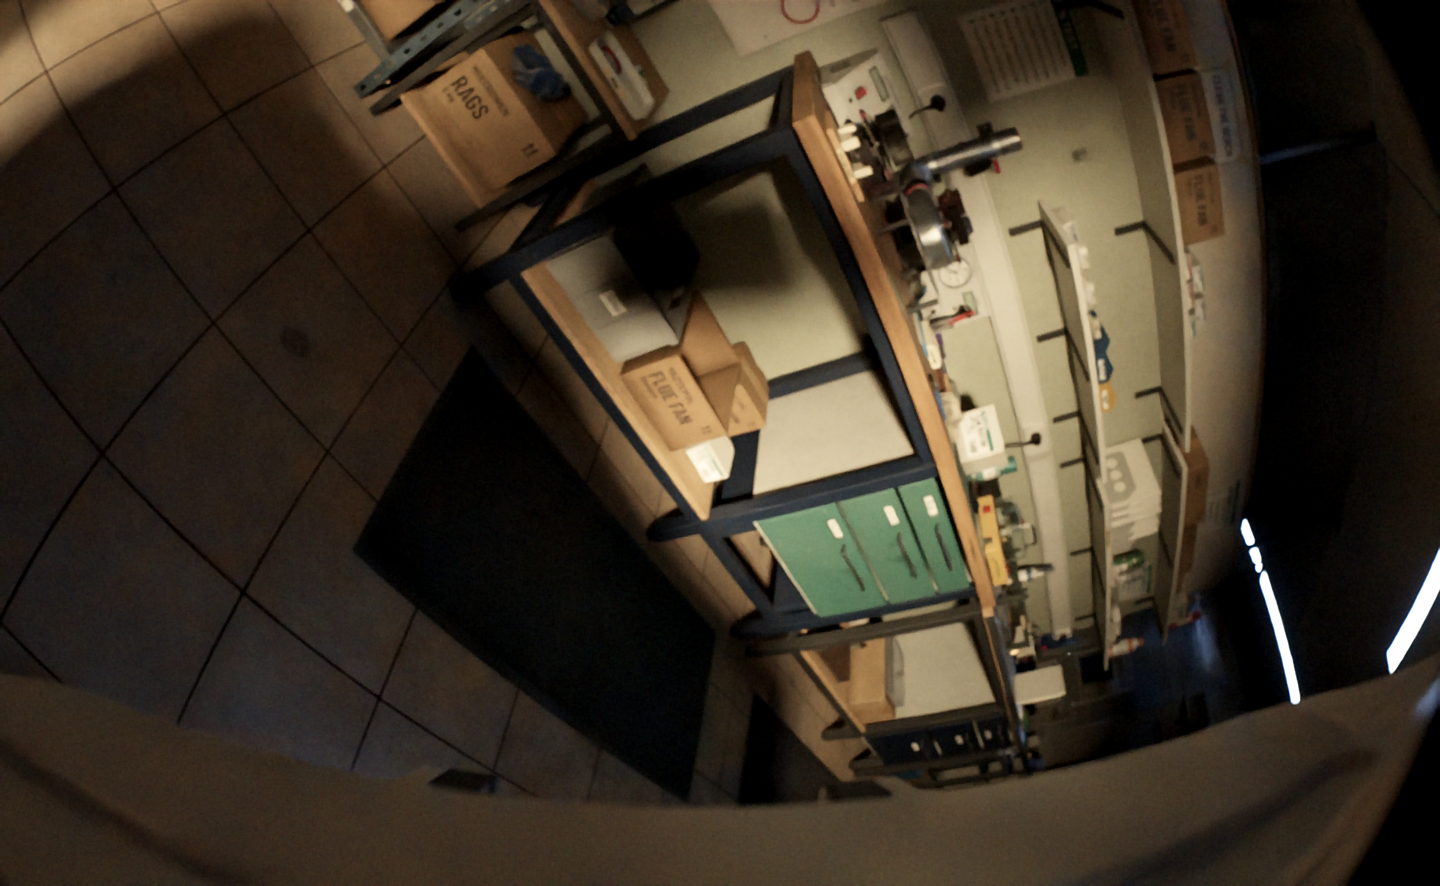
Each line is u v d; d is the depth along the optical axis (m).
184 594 0.759
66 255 0.657
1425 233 0.836
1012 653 2.277
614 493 1.822
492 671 1.261
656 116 1.634
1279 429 2.809
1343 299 1.708
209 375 0.880
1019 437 2.128
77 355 0.669
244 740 0.767
